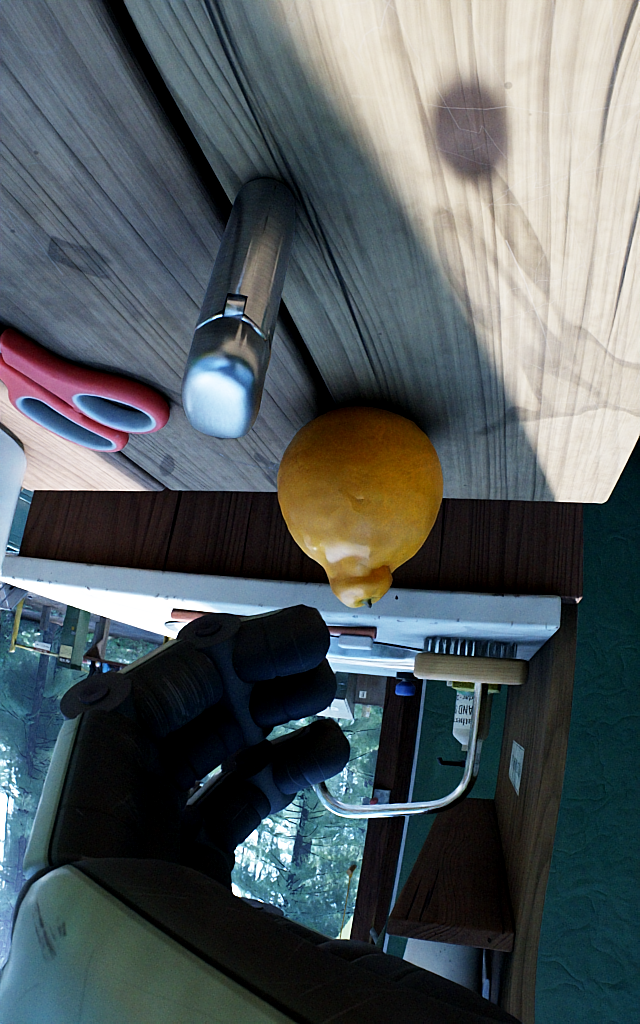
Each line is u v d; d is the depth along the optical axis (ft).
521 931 1.098
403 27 0.285
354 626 1.508
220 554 1.574
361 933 6.978
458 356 0.649
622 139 0.329
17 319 0.662
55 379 0.743
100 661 19.926
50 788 0.251
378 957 0.269
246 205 0.412
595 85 0.299
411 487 0.708
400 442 0.715
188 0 0.283
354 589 0.739
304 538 0.757
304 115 0.362
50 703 63.717
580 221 0.414
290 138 0.385
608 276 0.468
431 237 0.474
